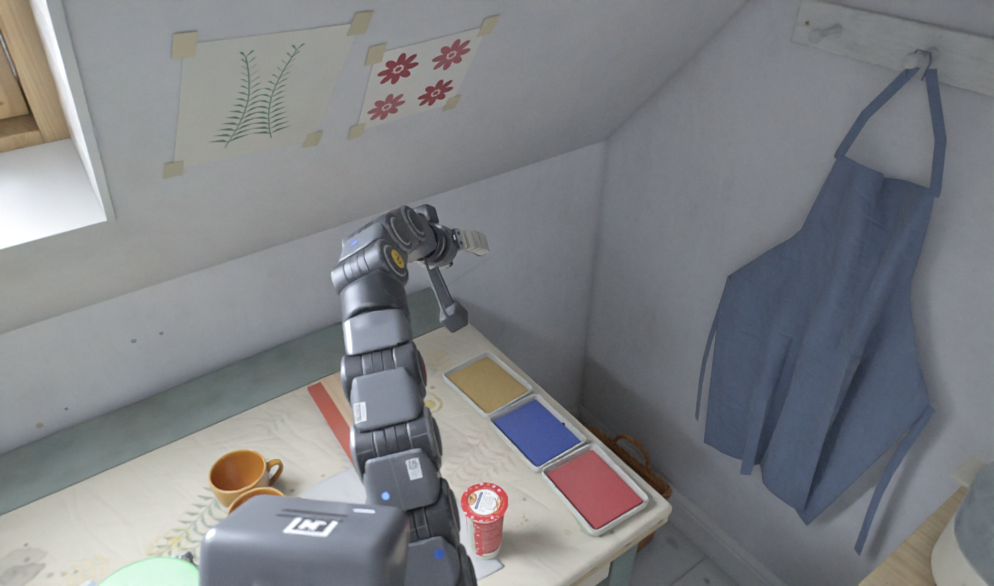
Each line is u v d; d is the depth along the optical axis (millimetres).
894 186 1229
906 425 1328
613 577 1222
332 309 1547
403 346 534
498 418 1297
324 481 1183
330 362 1437
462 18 906
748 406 1670
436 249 763
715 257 1645
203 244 1205
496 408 1310
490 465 1212
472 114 1225
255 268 1382
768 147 1423
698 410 1820
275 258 1398
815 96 1302
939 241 1208
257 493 1071
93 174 840
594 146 1794
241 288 1386
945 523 1232
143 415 1315
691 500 2051
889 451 1437
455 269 1713
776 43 1330
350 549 348
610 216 1907
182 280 1303
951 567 1077
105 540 1090
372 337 540
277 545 350
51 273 1038
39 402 1255
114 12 619
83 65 663
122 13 625
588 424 2348
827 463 1533
